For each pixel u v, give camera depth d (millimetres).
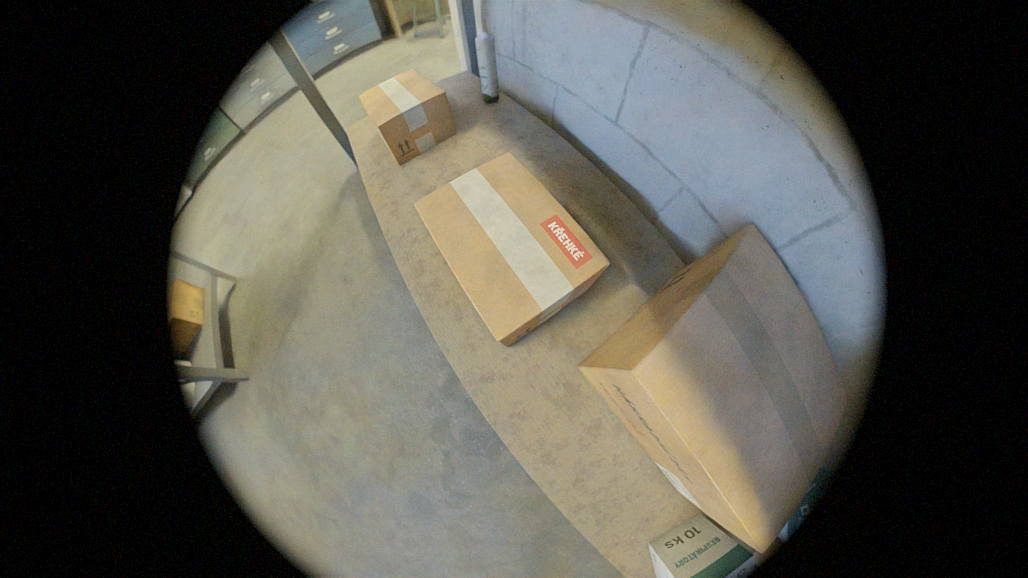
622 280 451
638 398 208
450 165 531
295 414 497
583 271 305
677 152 394
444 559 399
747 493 142
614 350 296
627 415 295
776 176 242
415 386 546
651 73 315
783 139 198
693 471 183
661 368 185
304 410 504
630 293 444
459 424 523
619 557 288
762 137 227
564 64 459
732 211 358
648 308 365
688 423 170
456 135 564
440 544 416
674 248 567
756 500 137
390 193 509
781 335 191
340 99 953
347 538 389
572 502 333
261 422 472
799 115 156
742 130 250
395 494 456
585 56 396
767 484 142
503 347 414
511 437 370
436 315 428
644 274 455
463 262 307
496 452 505
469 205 332
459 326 423
